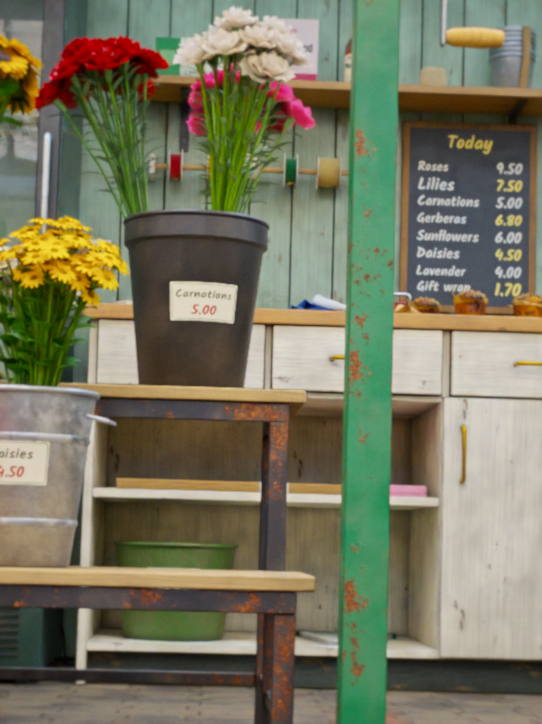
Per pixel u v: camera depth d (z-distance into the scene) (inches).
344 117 187.27
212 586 88.56
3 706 134.87
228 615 180.22
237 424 182.41
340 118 187.24
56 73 110.84
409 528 181.99
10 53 111.89
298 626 180.40
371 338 87.75
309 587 88.77
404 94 180.74
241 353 108.69
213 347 107.08
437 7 189.04
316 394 160.23
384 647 86.11
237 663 159.14
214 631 161.97
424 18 188.84
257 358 159.49
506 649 157.57
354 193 88.52
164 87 180.60
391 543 181.74
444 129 186.92
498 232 185.95
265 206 185.85
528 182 186.68
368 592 86.36
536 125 187.48
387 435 87.25
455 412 159.71
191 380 106.78
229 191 107.68
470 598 157.93
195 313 106.74
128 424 181.93
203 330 106.85
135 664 158.75
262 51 108.87
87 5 185.13
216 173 115.21
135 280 109.06
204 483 161.17
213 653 159.15
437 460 161.82
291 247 185.61
